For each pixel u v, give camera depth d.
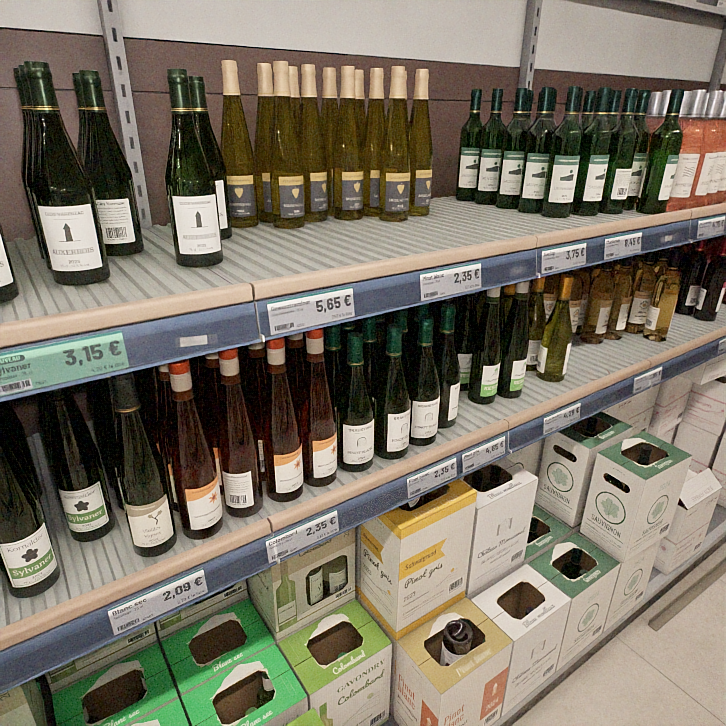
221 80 1.240
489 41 1.634
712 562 2.302
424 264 0.950
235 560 0.943
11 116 1.047
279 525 0.980
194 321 0.740
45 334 0.643
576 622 1.613
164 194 1.257
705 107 1.591
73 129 1.112
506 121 1.782
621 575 1.696
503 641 1.399
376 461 1.163
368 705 1.435
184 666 1.327
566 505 1.792
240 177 1.163
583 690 1.785
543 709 1.727
